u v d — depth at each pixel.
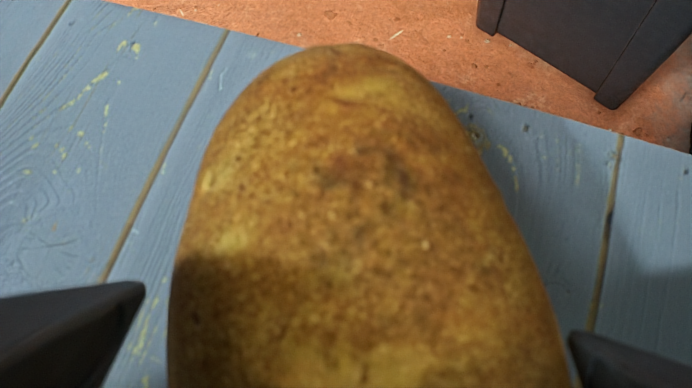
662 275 0.138
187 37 0.172
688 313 0.134
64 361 0.065
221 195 0.094
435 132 0.096
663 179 0.149
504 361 0.079
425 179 0.088
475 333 0.079
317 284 0.080
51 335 0.062
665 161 0.151
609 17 0.855
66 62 0.170
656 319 0.134
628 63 0.884
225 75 0.166
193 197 0.104
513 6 0.990
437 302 0.079
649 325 0.133
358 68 0.104
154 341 0.136
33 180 0.154
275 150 0.092
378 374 0.075
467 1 1.119
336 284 0.080
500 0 0.978
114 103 0.164
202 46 0.171
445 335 0.078
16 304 0.070
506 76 1.045
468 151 0.099
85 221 0.149
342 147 0.090
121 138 0.159
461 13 1.107
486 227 0.089
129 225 0.148
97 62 0.170
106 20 0.176
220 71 0.167
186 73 0.167
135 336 0.136
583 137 0.154
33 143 0.159
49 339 0.061
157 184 0.153
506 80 1.042
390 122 0.093
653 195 0.147
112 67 0.169
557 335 0.091
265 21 1.113
